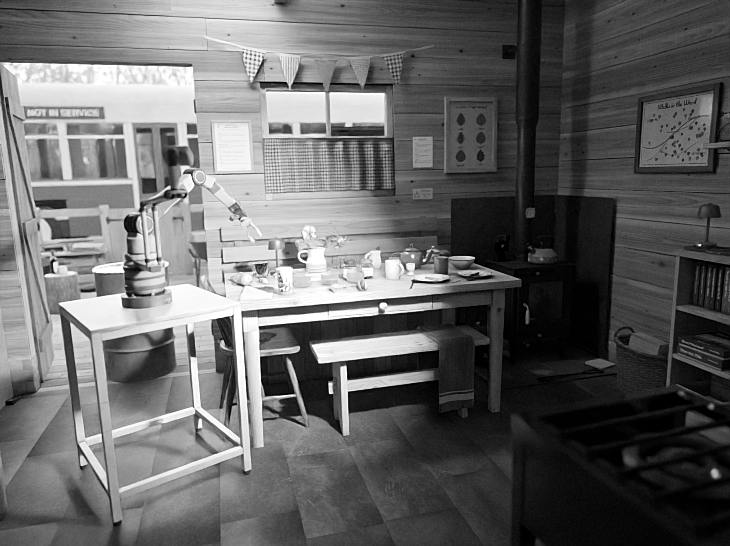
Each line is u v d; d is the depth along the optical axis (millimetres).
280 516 2138
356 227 3765
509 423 2874
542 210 4133
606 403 1434
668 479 1152
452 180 3935
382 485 2333
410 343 2832
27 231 3456
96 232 9130
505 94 3930
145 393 3390
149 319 2078
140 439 2795
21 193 3484
